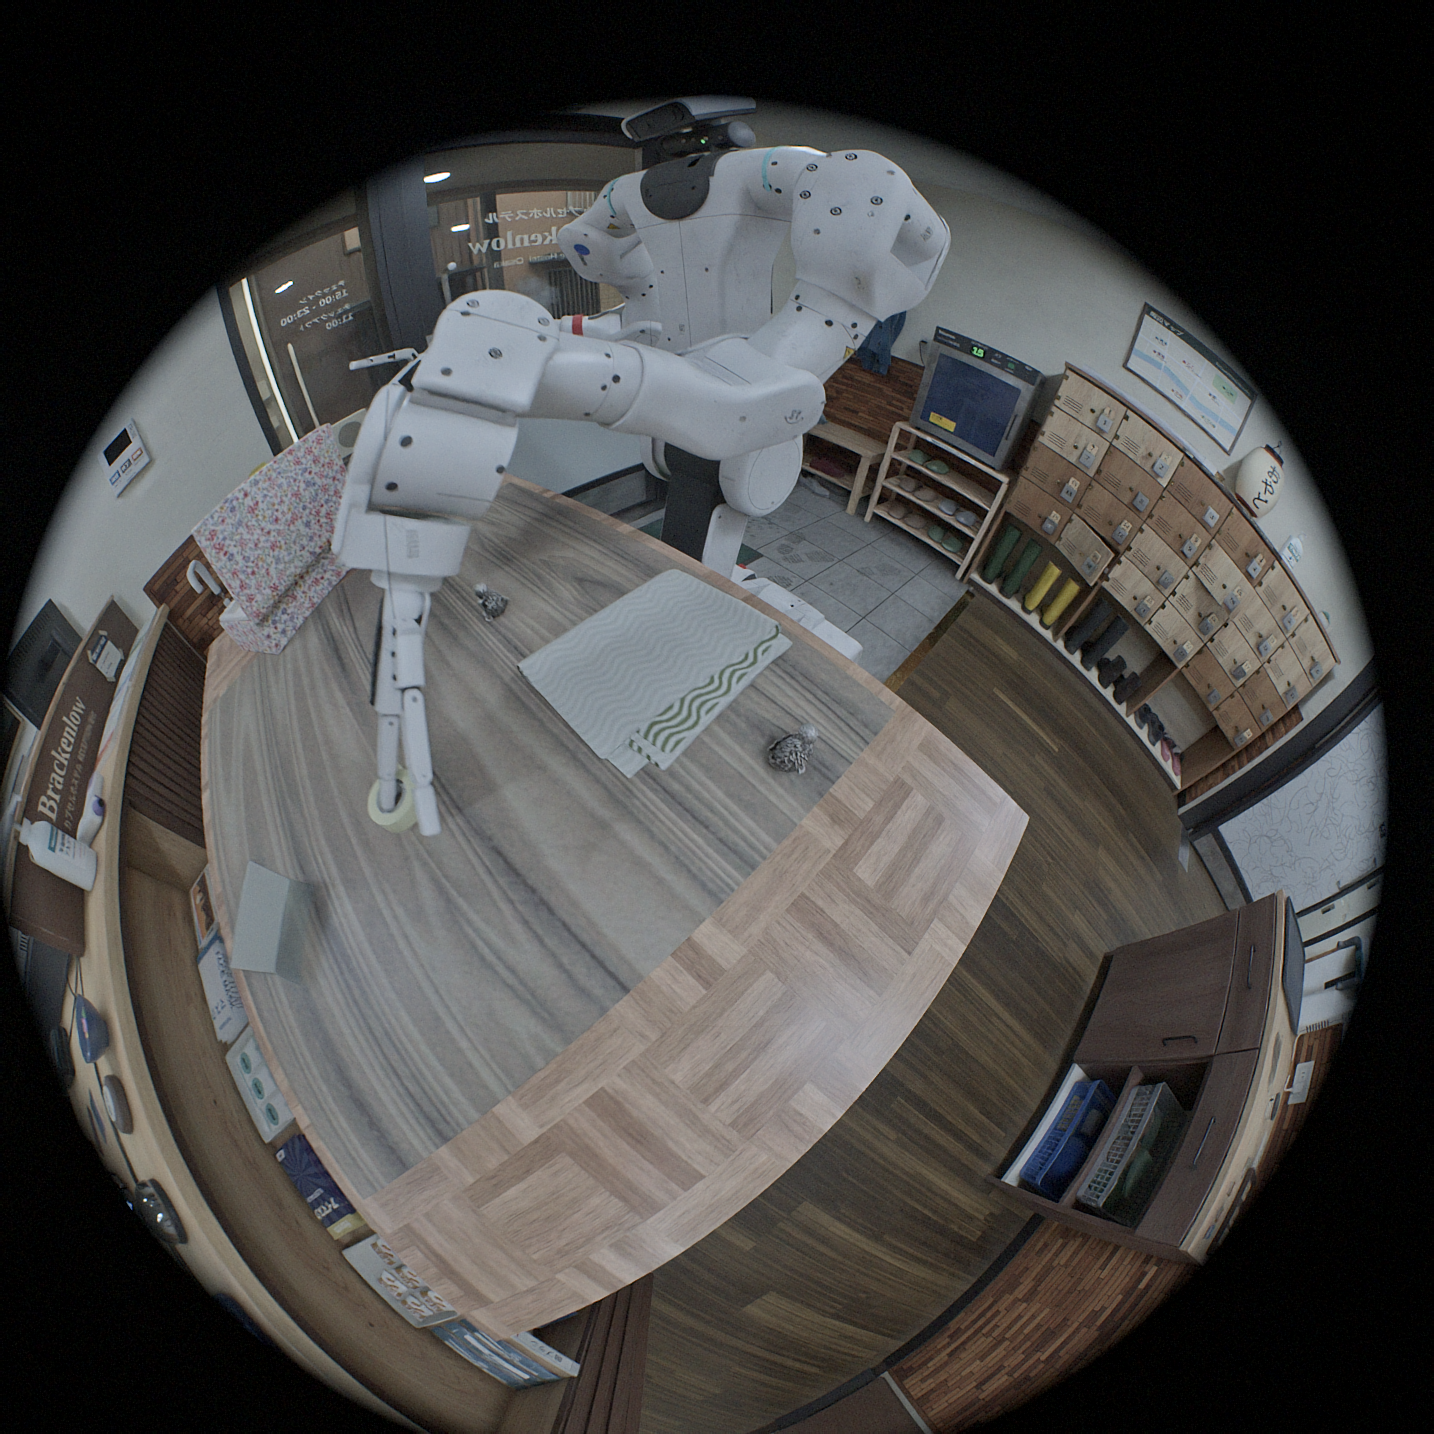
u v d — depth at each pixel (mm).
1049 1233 457
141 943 256
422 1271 144
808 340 227
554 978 279
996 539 1683
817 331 217
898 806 347
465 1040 253
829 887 316
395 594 200
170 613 493
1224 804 931
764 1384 344
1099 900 1079
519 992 273
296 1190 253
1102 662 1485
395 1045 243
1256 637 514
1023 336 688
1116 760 1361
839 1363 375
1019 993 963
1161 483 592
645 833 329
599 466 1579
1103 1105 673
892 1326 446
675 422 271
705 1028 271
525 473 1360
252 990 237
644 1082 252
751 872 318
